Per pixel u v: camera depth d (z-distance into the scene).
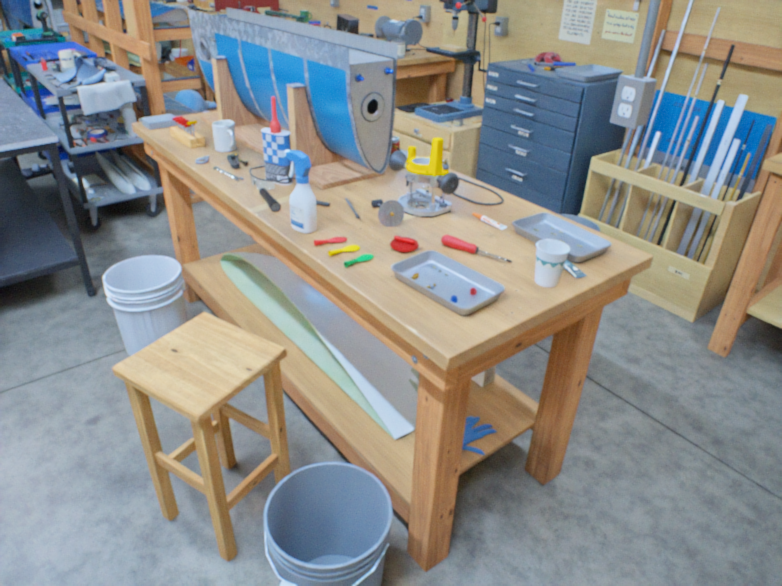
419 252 1.510
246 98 2.289
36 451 1.992
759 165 2.751
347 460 2.018
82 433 2.076
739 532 1.798
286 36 1.829
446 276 1.403
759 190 2.686
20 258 2.705
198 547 1.704
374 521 1.550
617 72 3.019
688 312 2.832
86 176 3.793
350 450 1.817
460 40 4.023
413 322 1.234
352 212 1.716
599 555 1.723
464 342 1.179
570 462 2.039
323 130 1.897
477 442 1.812
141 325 2.344
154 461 1.639
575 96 2.888
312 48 1.733
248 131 2.331
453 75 4.179
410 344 1.284
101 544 1.696
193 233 2.691
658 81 3.019
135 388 1.501
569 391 1.738
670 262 2.830
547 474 1.920
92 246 3.318
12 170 3.707
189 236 2.685
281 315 2.353
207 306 2.820
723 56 2.677
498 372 2.459
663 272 2.876
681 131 2.958
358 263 1.449
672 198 2.724
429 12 4.153
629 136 3.048
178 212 2.601
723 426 2.211
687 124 2.926
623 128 3.210
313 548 1.660
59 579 1.593
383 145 1.824
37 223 3.036
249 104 2.308
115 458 1.983
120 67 3.584
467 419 1.888
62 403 2.204
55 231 2.960
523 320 1.256
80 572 1.615
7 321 2.654
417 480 1.529
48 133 2.485
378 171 1.854
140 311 2.307
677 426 2.207
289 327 2.279
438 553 1.656
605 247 1.505
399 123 3.757
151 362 1.498
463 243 1.510
